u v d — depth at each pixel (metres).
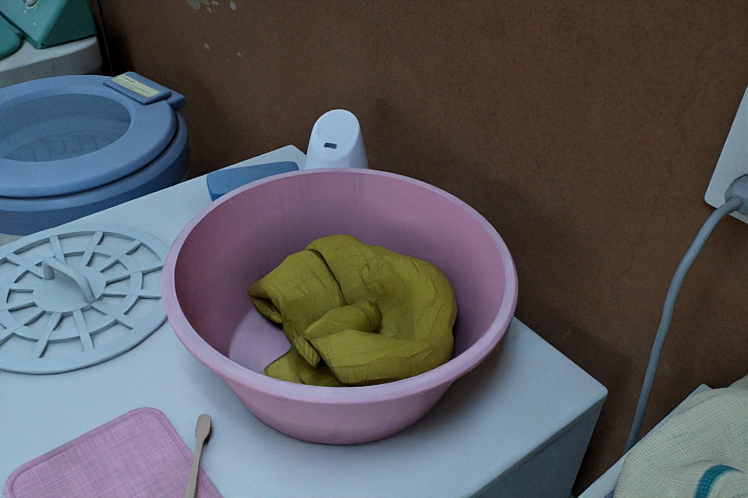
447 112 0.888
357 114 1.032
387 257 0.776
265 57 1.164
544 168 0.803
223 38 1.246
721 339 0.712
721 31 0.596
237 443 0.697
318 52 1.047
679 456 0.578
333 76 1.041
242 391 0.657
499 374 0.777
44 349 0.774
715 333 0.714
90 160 1.122
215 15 1.236
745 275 0.665
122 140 1.169
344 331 0.680
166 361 0.773
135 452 0.679
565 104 0.747
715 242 0.676
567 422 0.736
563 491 0.864
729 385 0.725
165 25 1.403
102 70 1.774
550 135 0.778
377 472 0.678
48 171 1.096
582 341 0.862
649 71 0.660
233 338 0.797
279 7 1.079
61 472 0.660
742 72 0.596
